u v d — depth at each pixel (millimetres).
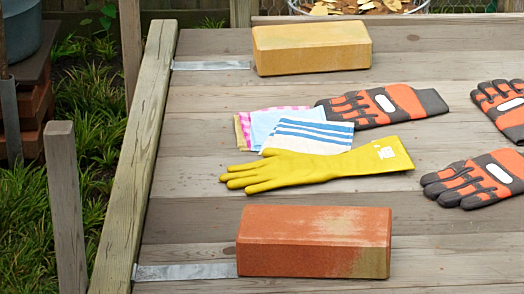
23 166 3945
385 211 2043
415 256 2052
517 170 2269
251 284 1967
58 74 4750
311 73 2653
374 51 2764
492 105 2507
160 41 2715
